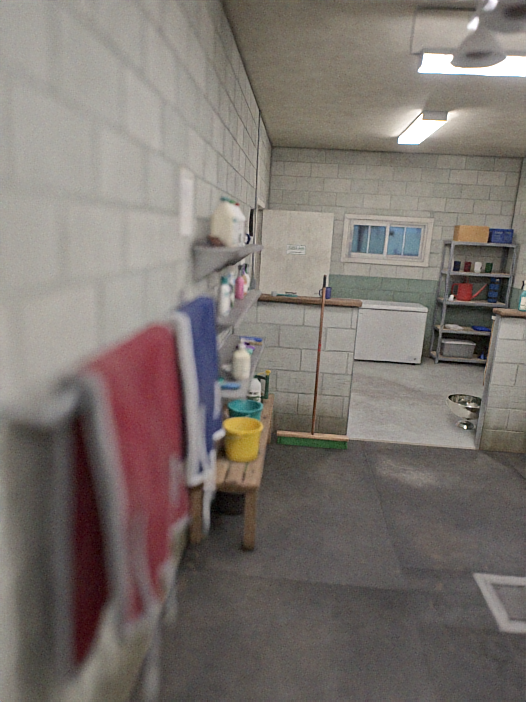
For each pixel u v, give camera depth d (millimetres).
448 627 2269
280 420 4349
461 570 2671
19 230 931
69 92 1086
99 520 1194
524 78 3701
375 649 2124
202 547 2744
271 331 4170
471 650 2147
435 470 3833
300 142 6716
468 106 4529
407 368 6907
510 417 4188
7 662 994
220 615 2264
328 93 4365
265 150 6171
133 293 1598
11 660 1008
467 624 2293
